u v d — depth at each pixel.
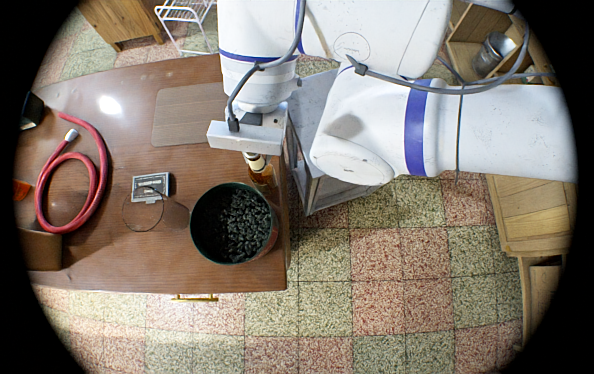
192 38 1.841
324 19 0.220
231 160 0.609
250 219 0.453
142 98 0.664
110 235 0.567
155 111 0.646
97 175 0.608
